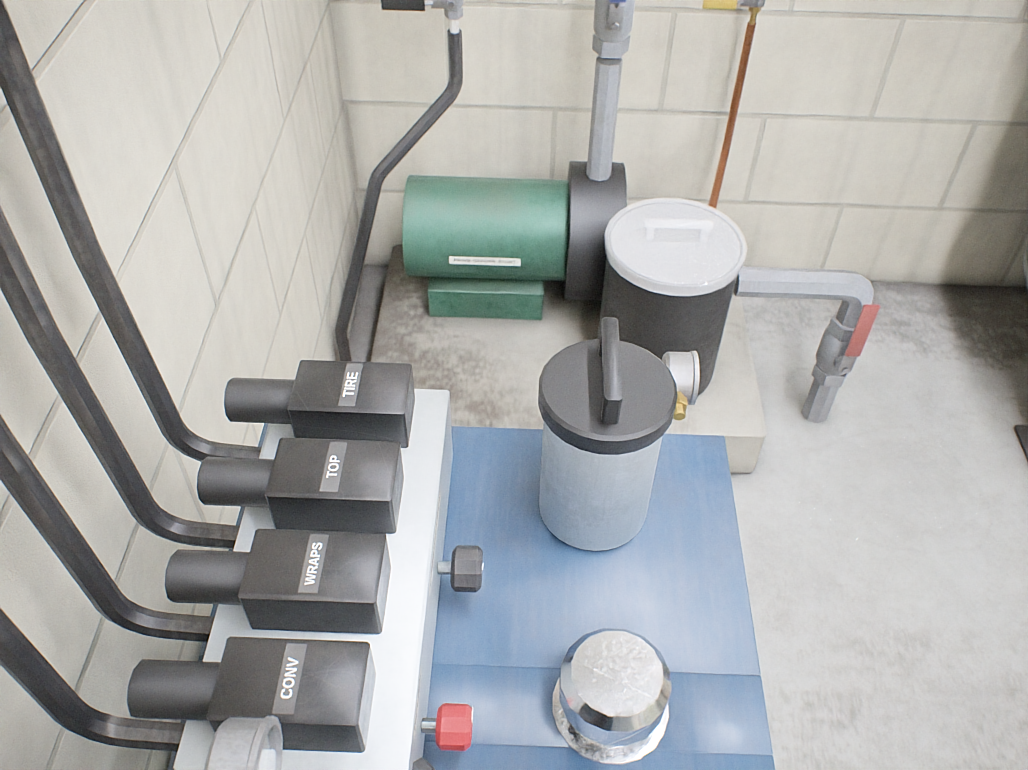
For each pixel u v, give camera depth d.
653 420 0.759
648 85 1.779
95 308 0.813
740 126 1.837
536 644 0.817
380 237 2.066
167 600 1.003
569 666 0.736
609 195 1.665
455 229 1.696
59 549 0.672
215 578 0.695
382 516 0.752
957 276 2.096
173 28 0.965
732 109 1.735
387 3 1.428
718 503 0.921
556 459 0.806
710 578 0.864
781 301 2.065
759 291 1.585
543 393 0.777
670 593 0.853
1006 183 1.913
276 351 1.403
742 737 0.764
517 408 1.681
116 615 0.744
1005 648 1.512
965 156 1.870
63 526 0.662
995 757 1.392
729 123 1.756
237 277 1.204
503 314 1.827
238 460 0.768
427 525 0.778
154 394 0.820
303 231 1.543
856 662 1.491
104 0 0.810
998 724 1.426
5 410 0.678
